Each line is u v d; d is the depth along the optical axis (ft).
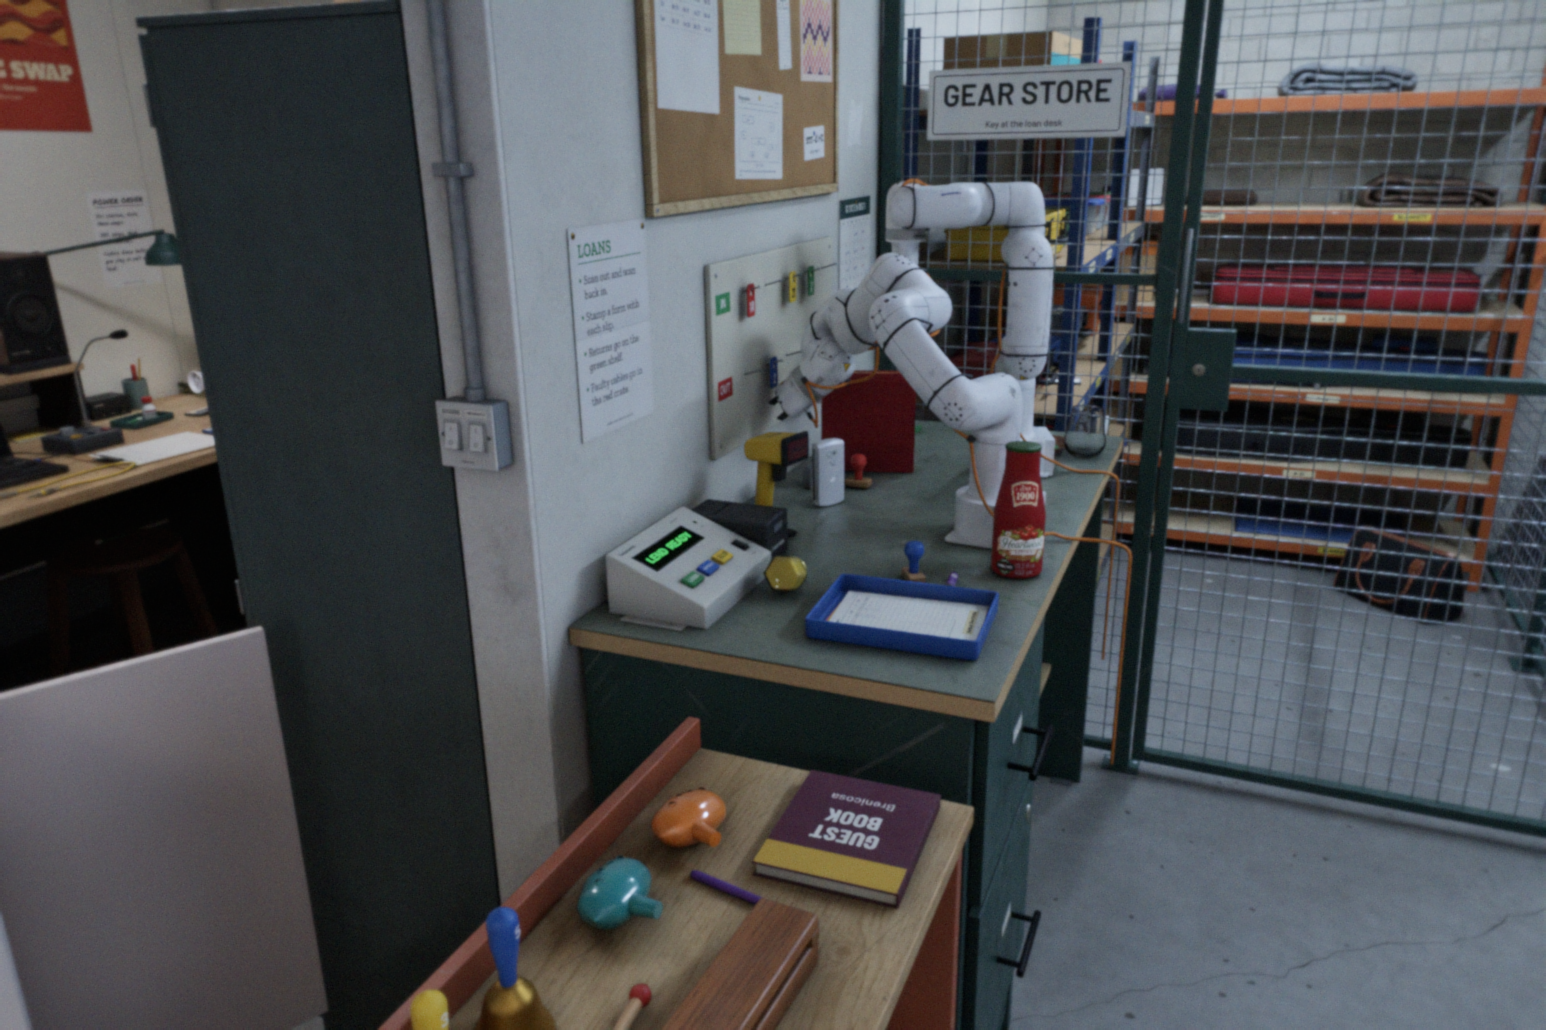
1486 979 7.082
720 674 4.995
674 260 5.816
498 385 4.725
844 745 4.846
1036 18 13.595
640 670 5.168
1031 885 7.990
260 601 5.724
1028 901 7.825
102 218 11.516
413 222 4.646
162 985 5.670
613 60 5.077
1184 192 7.877
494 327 4.644
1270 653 11.487
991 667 4.752
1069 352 8.852
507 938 2.873
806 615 5.301
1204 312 13.134
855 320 6.434
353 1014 6.465
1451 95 11.604
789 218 7.177
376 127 4.577
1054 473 7.471
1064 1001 6.926
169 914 5.605
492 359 4.697
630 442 5.602
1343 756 8.673
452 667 5.329
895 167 8.616
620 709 5.287
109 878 5.382
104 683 5.159
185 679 5.379
